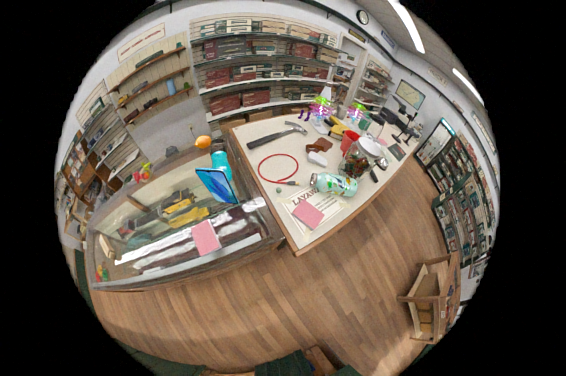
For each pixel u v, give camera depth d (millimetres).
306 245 353
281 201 420
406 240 1184
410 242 1160
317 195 440
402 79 1646
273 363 385
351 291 919
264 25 623
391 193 1606
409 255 1056
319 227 381
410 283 812
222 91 1396
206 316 703
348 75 3378
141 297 546
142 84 549
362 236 1248
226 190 299
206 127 1755
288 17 620
